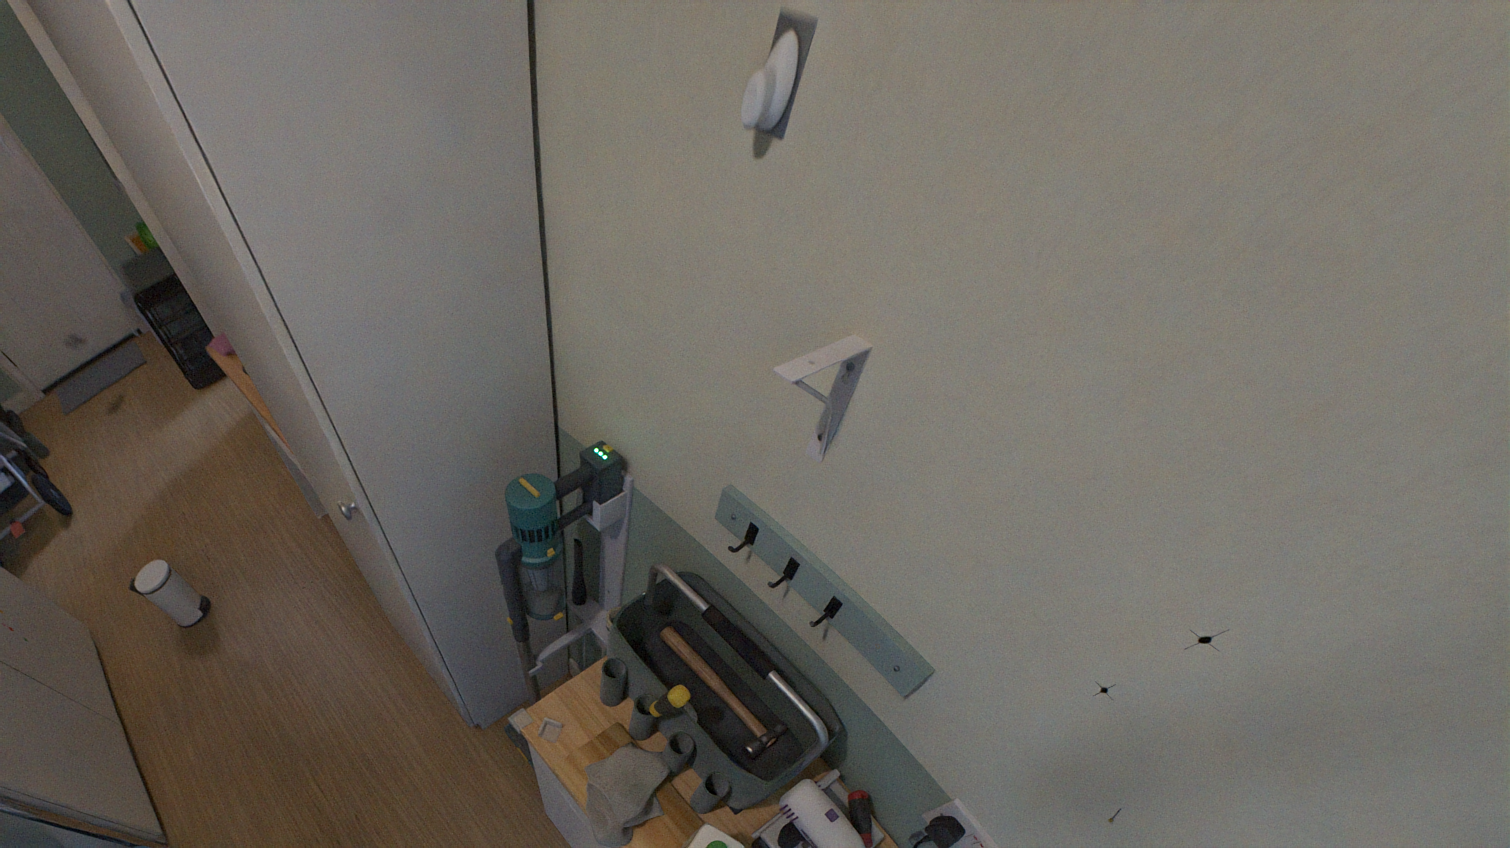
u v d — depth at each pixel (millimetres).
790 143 346
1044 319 297
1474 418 237
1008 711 527
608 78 419
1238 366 258
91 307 2786
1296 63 229
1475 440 239
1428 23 218
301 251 484
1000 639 486
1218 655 322
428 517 960
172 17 350
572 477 833
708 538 817
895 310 364
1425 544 255
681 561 923
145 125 434
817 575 649
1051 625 425
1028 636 454
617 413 787
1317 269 239
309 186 441
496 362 756
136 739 2024
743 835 888
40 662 1642
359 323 593
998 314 313
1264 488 271
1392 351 238
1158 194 253
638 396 720
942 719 626
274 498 2311
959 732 612
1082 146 261
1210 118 241
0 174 2326
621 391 742
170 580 1930
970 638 520
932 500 458
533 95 485
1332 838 331
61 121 2313
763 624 839
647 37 382
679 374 626
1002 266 298
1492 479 241
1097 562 356
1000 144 277
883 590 589
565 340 755
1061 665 438
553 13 429
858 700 751
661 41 376
